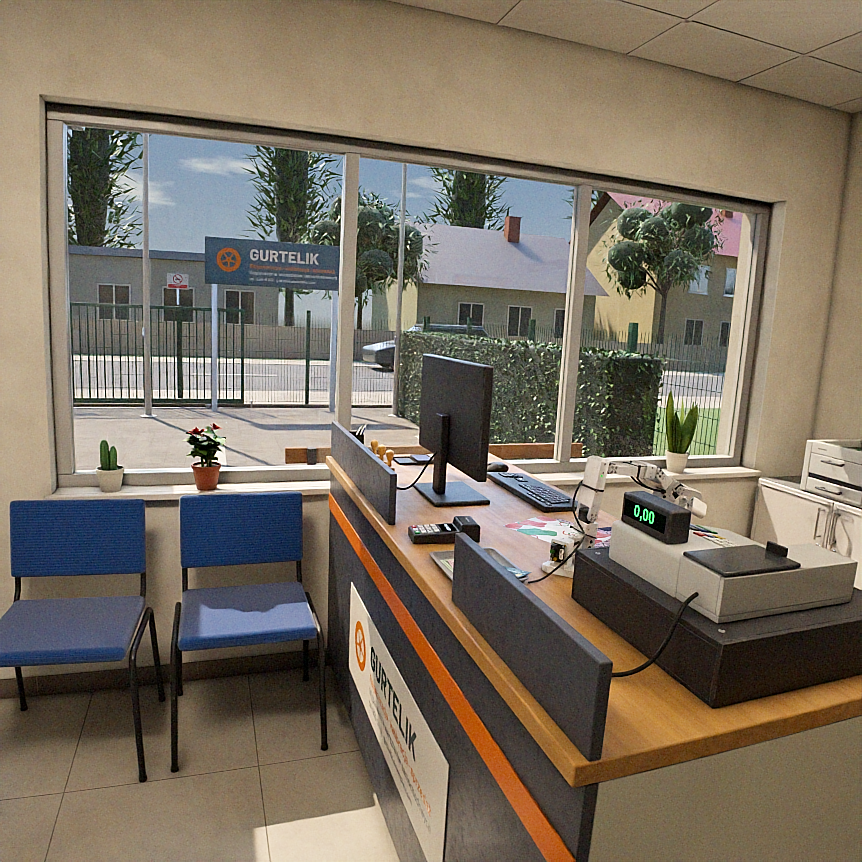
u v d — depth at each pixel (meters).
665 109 2.838
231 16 2.213
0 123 2.044
